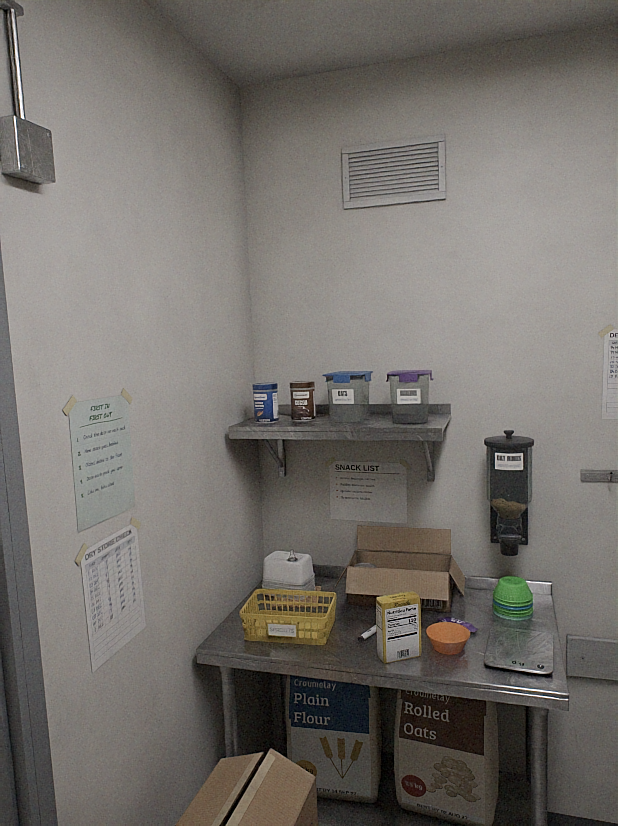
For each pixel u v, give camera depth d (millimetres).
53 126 1270
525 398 2016
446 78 1965
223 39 1816
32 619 1197
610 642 2013
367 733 1984
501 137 1940
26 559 1183
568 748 2118
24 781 1186
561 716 2111
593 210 1890
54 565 1268
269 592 1973
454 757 1894
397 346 2116
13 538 1152
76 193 1338
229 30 1764
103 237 1427
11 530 1148
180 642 1755
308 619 1767
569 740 2114
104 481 1424
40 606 1229
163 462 1672
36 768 1206
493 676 1584
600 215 1886
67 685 1304
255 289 2240
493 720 1901
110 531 1447
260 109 2152
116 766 1466
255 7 1646
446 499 2133
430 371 1914
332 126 2087
